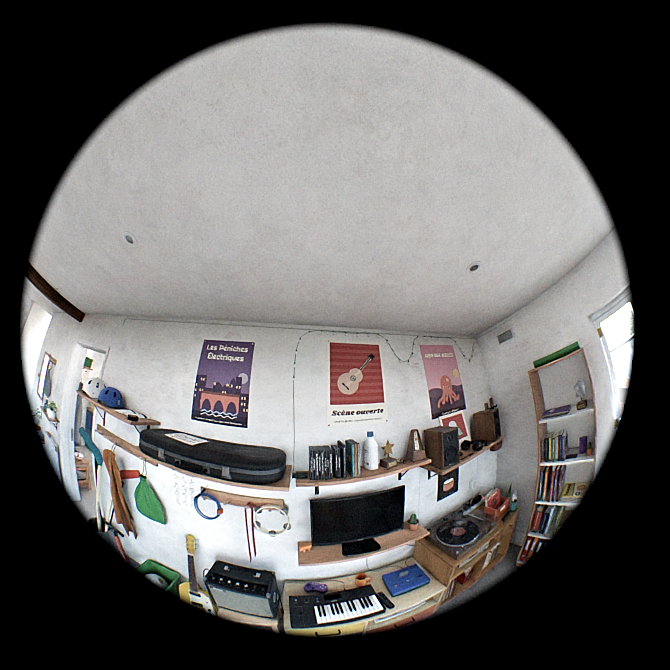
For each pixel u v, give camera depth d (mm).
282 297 885
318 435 875
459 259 599
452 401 1089
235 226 479
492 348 1235
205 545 344
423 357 1227
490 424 803
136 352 820
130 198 233
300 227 516
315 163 320
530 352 805
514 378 937
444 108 123
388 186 373
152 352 862
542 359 620
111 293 616
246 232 510
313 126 225
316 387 1005
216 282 733
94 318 769
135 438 559
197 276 674
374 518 556
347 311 1030
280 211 453
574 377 351
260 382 958
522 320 903
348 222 501
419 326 1233
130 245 393
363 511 579
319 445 848
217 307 937
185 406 782
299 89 131
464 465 841
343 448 724
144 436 406
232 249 569
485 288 756
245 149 257
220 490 600
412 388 1097
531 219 294
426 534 439
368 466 741
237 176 323
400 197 401
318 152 292
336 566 422
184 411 767
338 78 107
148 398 720
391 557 460
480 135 147
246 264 652
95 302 637
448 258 605
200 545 330
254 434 813
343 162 318
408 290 833
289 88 126
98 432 406
